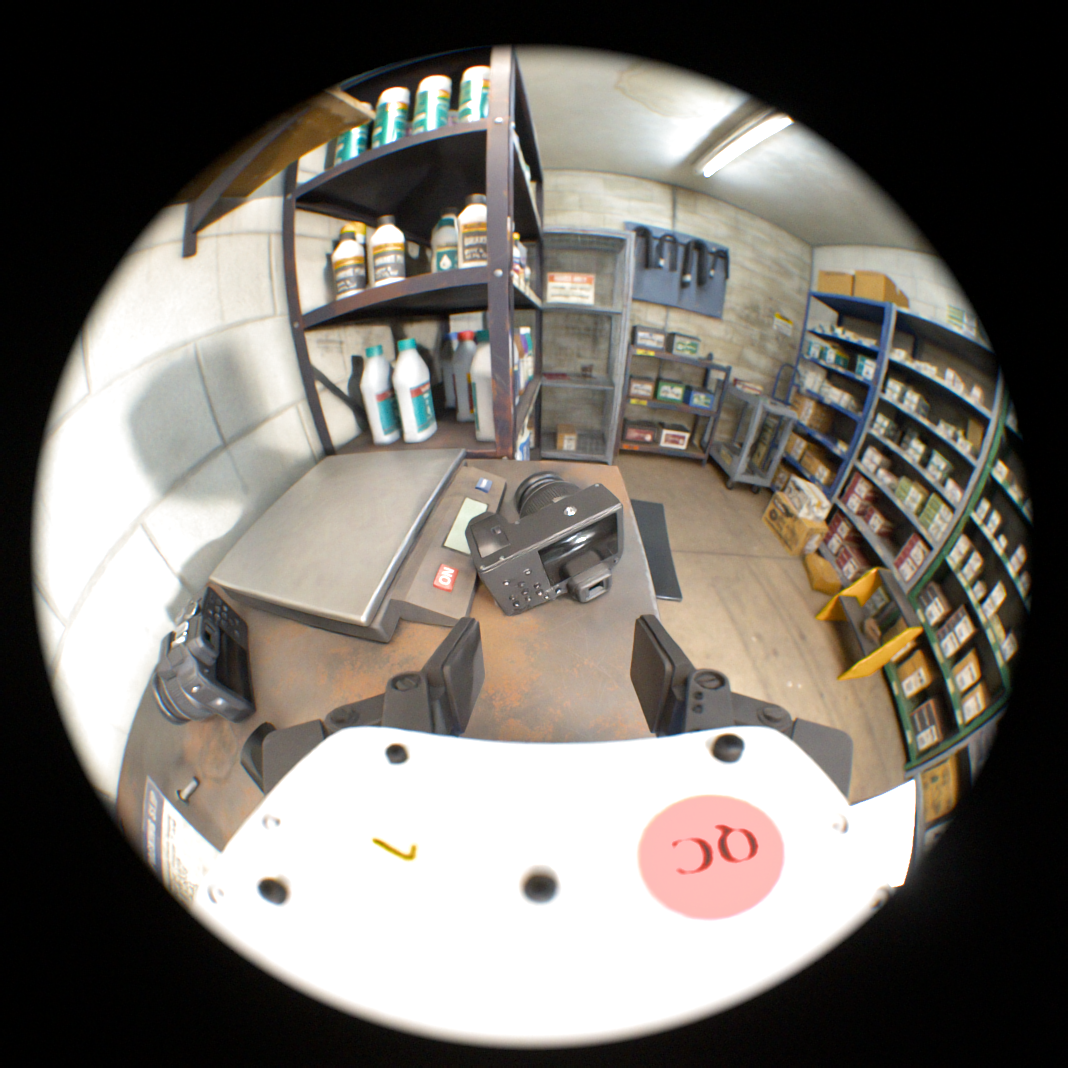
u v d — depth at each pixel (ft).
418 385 1.692
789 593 4.280
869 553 4.076
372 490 1.098
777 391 6.839
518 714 0.656
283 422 1.392
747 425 7.956
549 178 3.581
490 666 0.755
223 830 0.217
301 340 1.220
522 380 2.803
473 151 0.620
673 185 3.111
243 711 0.503
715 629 3.875
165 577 0.646
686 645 3.718
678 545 5.307
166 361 0.411
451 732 0.272
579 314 6.577
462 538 0.997
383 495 1.065
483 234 0.981
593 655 0.779
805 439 5.532
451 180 0.954
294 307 1.048
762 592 4.349
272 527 0.930
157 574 0.595
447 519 1.035
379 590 0.721
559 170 3.345
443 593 0.823
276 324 1.044
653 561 3.088
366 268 1.252
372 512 0.980
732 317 5.683
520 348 2.548
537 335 3.526
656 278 5.346
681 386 6.657
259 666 0.663
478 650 0.368
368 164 0.490
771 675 3.171
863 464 3.437
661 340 5.844
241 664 0.600
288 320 1.124
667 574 2.914
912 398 1.684
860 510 3.724
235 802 0.310
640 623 0.340
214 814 0.239
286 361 1.256
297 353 1.280
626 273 4.313
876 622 2.919
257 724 0.520
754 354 6.267
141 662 0.417
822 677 2.930
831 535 4.654
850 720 2.231
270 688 0.617
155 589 0.577
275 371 1.195
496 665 0.757
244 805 0.319
